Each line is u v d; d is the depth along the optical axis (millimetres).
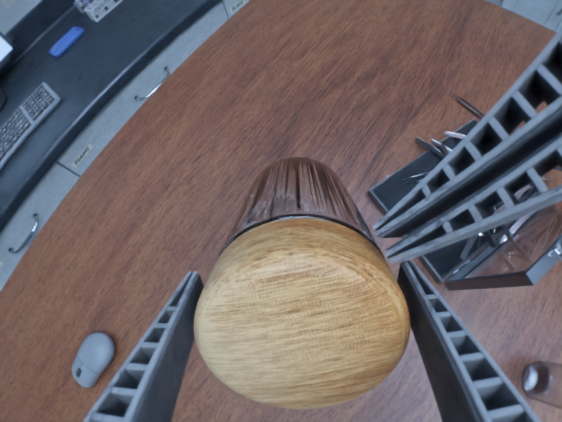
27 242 683
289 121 569
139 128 629
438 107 530
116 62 698
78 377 421
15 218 656
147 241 523
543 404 323
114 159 609
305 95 587
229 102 612
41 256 553
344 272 85
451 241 80
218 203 528
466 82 542
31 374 461
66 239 556
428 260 417
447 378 69
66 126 642
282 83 608
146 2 796
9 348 487
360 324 90
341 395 105
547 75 53
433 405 359
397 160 503
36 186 670
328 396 105
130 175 585
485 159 66
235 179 540
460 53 572
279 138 558
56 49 796
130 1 821
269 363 98
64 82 716
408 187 466
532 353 355
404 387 376
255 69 636
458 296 408
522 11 1113
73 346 471
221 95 623
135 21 761
